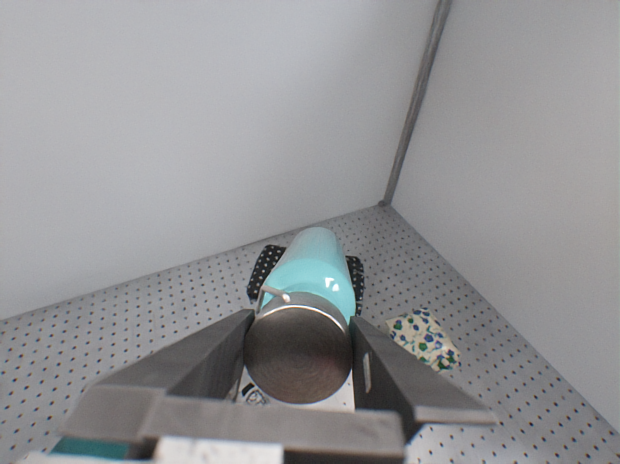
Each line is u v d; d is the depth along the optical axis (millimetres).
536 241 523
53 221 510
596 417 500
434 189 726
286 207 752
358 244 796
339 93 590
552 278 515
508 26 462
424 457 453
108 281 659
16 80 365
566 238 474
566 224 468
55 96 394
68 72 383
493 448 463
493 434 478
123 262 641
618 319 437
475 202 623
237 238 751
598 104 387
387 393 79
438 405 62
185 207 615
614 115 375
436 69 615
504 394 524
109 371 535
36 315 613
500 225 582
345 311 174
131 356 556
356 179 799
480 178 594
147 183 541
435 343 555
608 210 411
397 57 591
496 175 559
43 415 479
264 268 707
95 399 58
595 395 500
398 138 760
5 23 328
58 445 431
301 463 56
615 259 419
